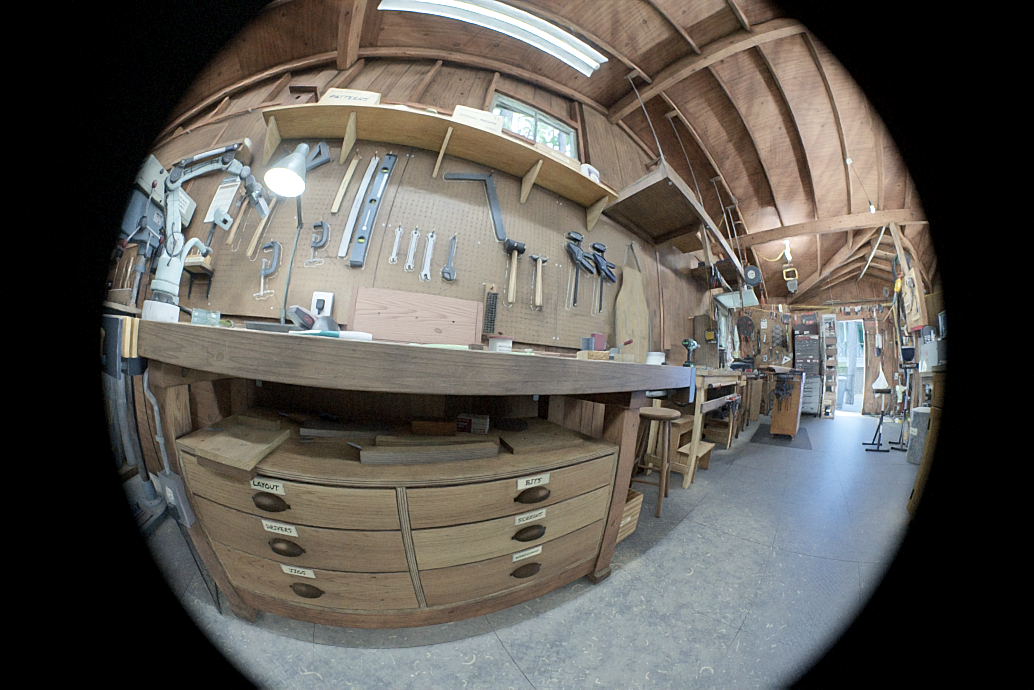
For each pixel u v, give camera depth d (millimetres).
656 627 369
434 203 970
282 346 259
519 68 1194
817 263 1823
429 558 405
